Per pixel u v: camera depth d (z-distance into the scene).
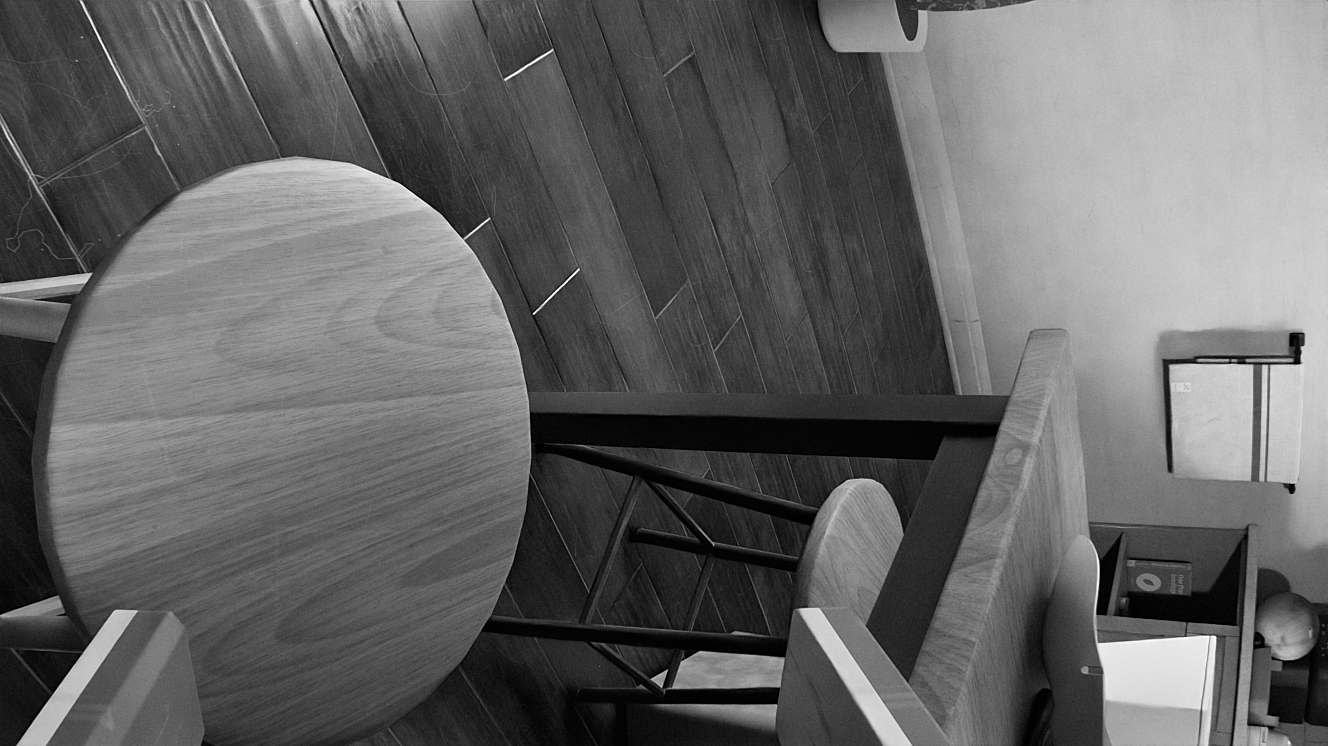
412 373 0.555
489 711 1.265
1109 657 0.652
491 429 0.607
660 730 1.464
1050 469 0.574
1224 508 2.772
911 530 0.577
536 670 1.345
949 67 2.424
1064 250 2.566
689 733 1.434
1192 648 0.624
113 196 0.839
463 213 1.225
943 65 2.428
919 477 2.704
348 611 0.514
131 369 0.409
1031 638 0.542
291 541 0.486
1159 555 2.966
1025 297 2.708
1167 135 2.246
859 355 2.319
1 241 0.752
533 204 1.337
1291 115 2.062
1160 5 2.076
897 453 0.675
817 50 2.130
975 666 0.438
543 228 1.355
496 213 1.276
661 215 1.603
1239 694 2.301
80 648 0.524
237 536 0.458
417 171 1.158
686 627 1.365
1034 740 0.535
